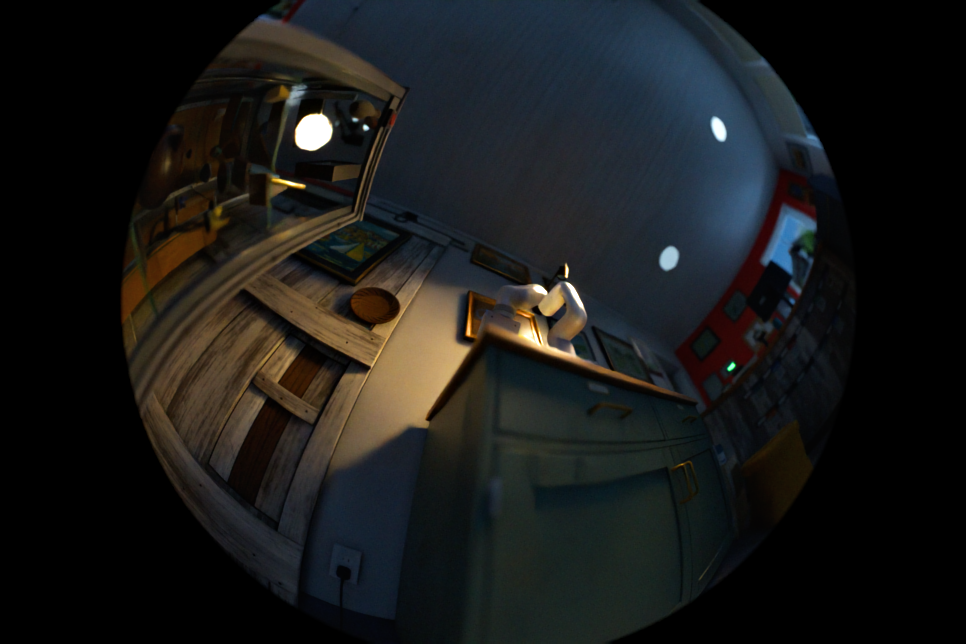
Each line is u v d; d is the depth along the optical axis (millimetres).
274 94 106
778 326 470
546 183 1842
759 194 1173
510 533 134
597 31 701
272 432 286
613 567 85
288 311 547
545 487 196
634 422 363
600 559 103
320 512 221
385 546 230
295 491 209
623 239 2074
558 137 1572
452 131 1593
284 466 243
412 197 1969
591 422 321
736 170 1181
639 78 983
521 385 330
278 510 135
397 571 173
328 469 335
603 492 209
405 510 349
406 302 943
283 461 251
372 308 794
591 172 1729
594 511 178
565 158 1683
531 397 318
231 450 150
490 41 979
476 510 150
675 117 1138
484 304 1287
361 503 308
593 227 2041
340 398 483
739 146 935
